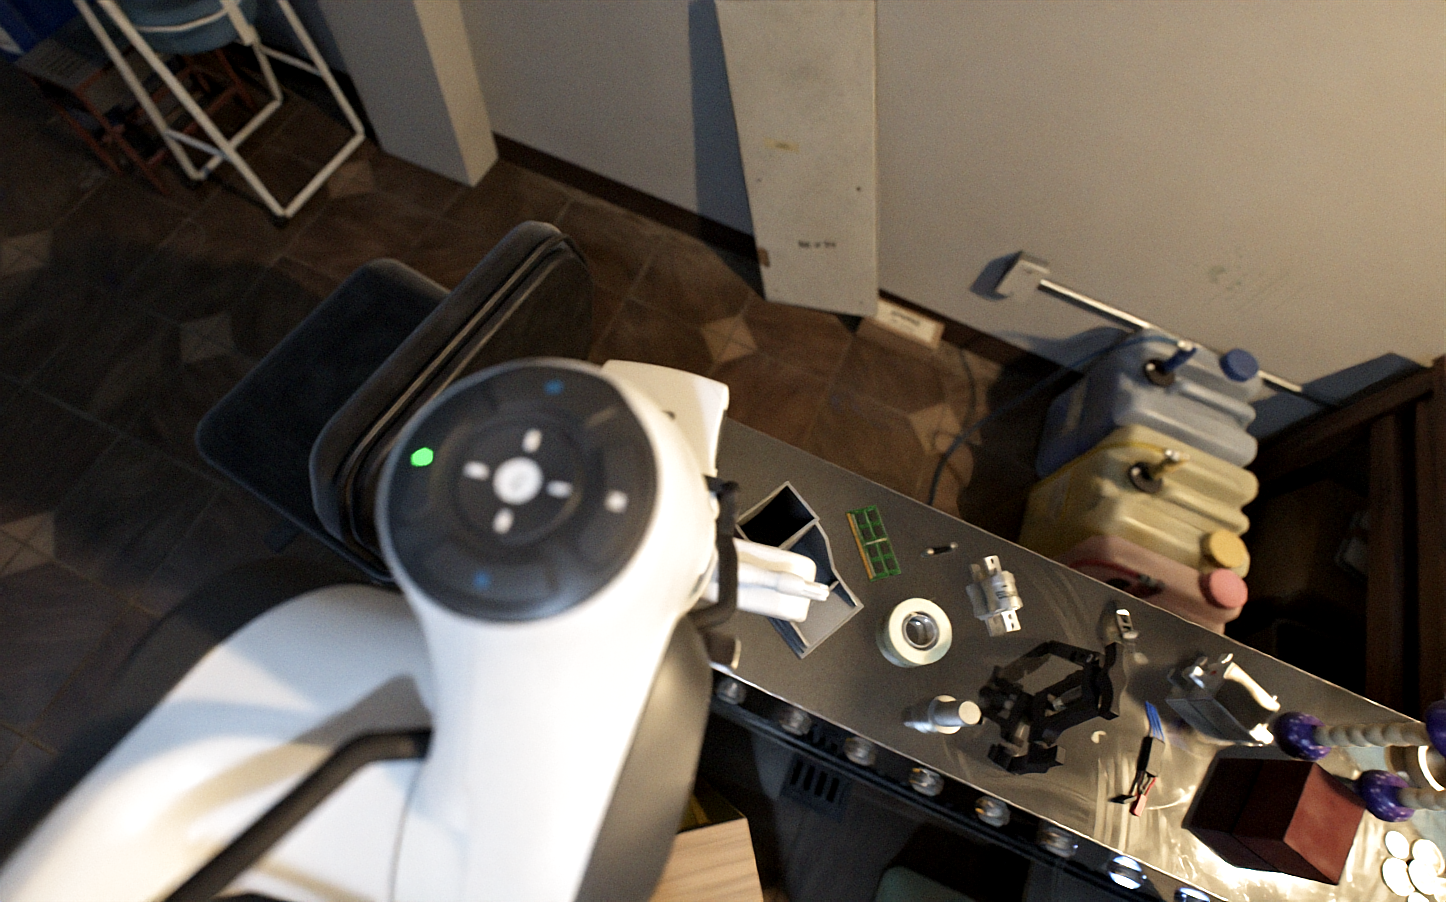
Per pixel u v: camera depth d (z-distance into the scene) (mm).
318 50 1845
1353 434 1359
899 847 1332
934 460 1679
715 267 1849
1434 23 864
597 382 181
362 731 182
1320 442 1414
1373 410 1303
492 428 176
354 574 1443
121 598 1379
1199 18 971
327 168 1832
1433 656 1012
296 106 1947
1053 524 1454
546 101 1665
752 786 1078
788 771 1109
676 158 1653
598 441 169
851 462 1656
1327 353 1353
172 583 1399
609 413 174
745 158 1480
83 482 1463
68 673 1312
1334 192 1093
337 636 200
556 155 1822
